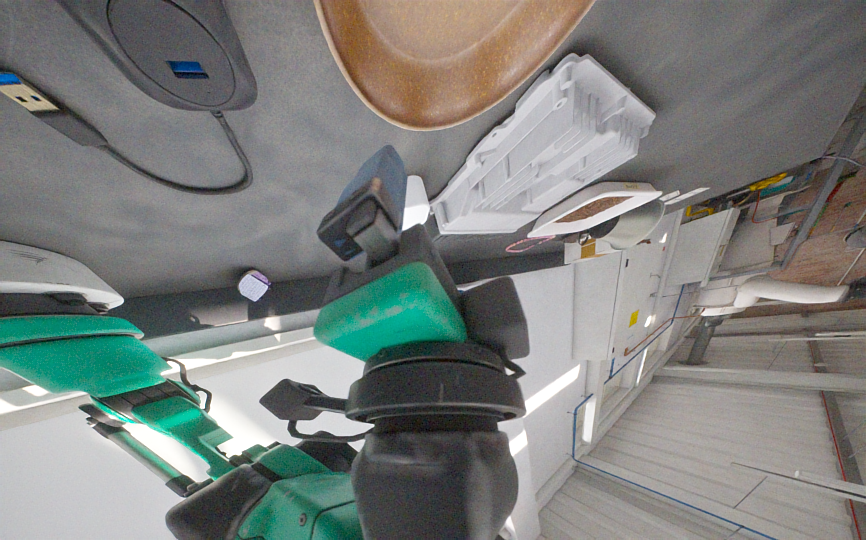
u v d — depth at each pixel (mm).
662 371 3589
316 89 121
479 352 51
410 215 241
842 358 3018
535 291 956
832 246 4222
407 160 190
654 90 183
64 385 197
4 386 292
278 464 89
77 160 125
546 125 171
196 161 143
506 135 183
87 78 95
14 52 83
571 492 2127
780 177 1574
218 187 168
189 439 219
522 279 878
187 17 76
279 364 578
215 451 228
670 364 4081
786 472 1822
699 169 393
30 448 391
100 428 240
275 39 98
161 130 121
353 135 154
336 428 726
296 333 455
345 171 185
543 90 150
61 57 87
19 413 364
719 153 346
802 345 3600
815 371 2888
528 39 113
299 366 608
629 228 511
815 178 3975
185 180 155
